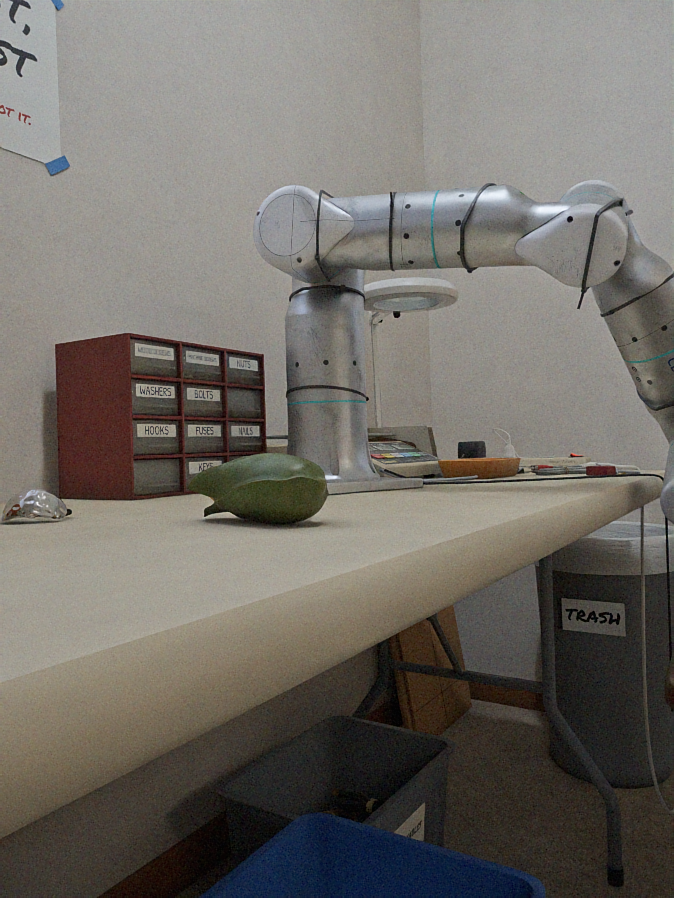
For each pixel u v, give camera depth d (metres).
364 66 1.959
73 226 1.131
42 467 1.072
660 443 1.907
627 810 1.514
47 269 1.089
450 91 2.224
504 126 2.131
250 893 0.892
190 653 0.258
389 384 2.033
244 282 1.491
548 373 2.068
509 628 2.140
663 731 1.614
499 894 0.869
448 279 2.235
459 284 2.215
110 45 1.205
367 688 1.879
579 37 2.010
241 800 1.165
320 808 1.437
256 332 1.521
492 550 0.527
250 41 1.531
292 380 1.059
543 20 2.065
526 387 2.104
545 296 2.070
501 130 2.136
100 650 0.234
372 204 0.950
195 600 0.308
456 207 0.903
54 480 1.089
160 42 1.304
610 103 1.967
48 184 1.094
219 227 1.429
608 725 1.602
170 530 0.586
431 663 1.968
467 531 0.522
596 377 1.995
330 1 1.816
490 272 2.160
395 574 0.396
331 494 0.967
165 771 1.265
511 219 0.878
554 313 2.057
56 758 0.210
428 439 1.517
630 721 1.591
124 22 1.233
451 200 0.909
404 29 2.181
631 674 1.586
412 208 0.925
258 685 0.290
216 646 0.270
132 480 0.973
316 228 0.957
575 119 2.018
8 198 1.036
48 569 0.404
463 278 2.208
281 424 1.588
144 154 1.263
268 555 0.433
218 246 1.425
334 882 0.992
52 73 1.104
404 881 0.936
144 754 0.239
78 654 0.230
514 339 2.122
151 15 1.287
